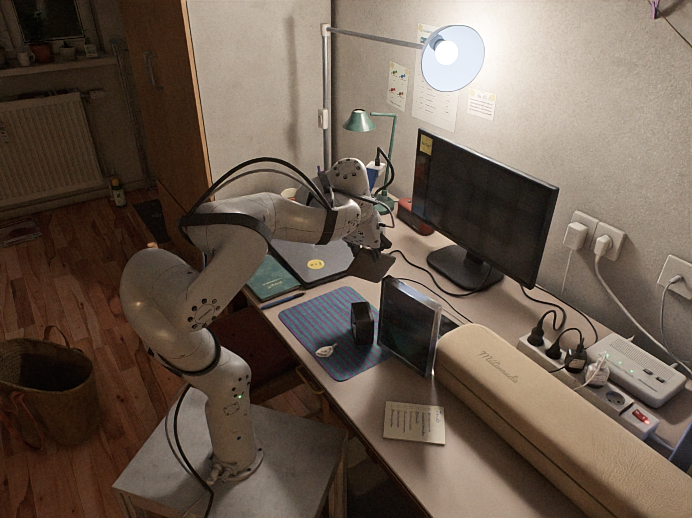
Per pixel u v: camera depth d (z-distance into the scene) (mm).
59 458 1848
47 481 1773
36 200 3336
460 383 1104
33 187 3167
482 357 1106
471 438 1057
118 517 1670
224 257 767
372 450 1124
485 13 1412
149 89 2348
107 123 3358
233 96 1917
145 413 2020
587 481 888
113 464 1831
